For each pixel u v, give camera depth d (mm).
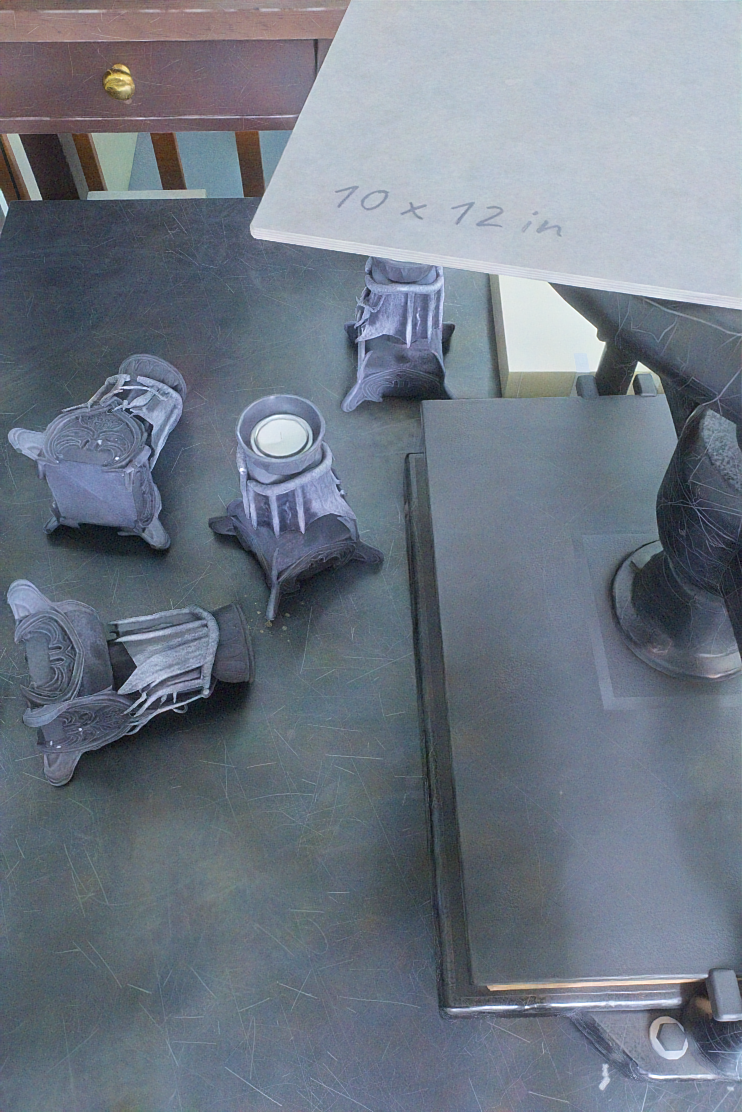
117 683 621
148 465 723
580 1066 548
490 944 471
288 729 665
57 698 579
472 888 488
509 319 837
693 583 465
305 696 679
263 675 688
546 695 535
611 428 659
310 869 610
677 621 514
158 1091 541
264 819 628
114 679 619
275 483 633
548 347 818
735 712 522
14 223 980
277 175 215
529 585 576
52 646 602
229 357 872
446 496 629
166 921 592
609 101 231
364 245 201
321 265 945
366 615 717
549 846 491
